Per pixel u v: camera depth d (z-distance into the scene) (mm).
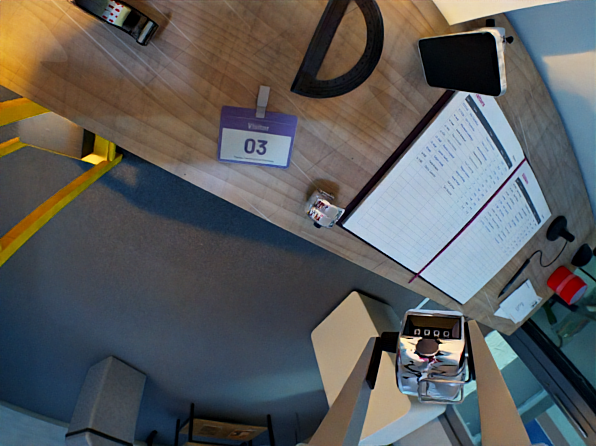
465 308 621
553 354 730
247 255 1518
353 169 369
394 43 291
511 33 301
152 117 283
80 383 1890
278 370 2196
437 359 112
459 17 260
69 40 215
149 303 1561
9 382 1761
